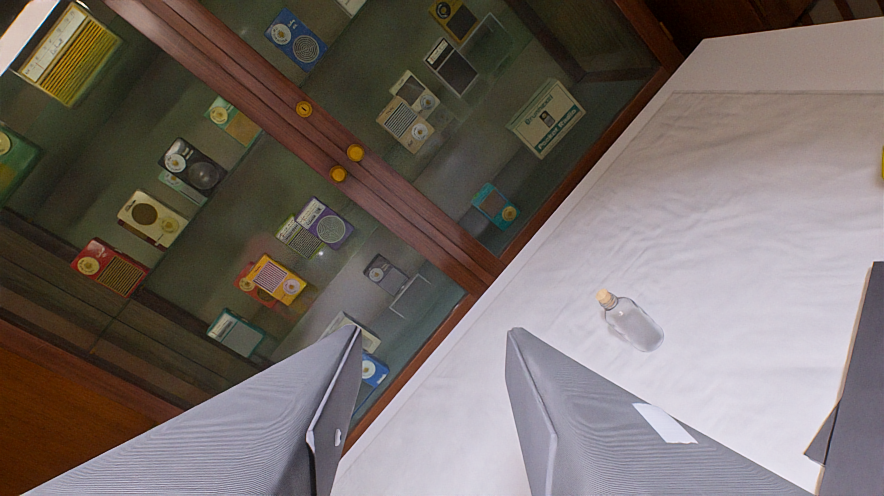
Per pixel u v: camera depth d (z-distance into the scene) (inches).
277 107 34.08
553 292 32.44
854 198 21.12
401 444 34.96
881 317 17.07
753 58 31.56
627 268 28.71
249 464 3.01
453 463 29.83
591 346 27.19
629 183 33.34
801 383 18.41
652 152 33.49
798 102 26.58
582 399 3.95
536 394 4.12
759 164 26.04
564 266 33.22
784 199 23.65
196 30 31.54
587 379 4.33
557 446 3.53
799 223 22.33
